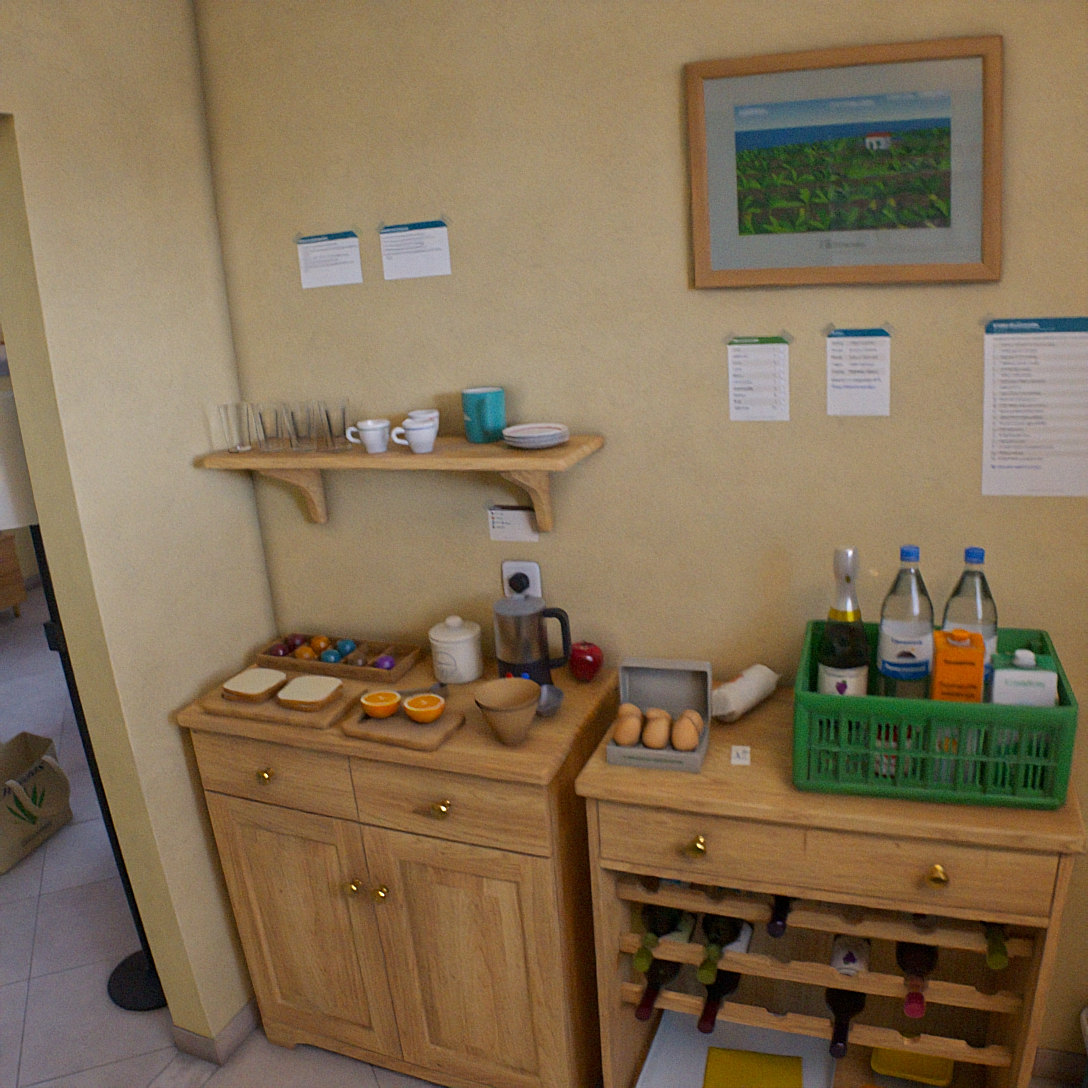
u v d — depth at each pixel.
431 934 1.728
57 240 1.532
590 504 1.782
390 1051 1.887
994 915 1.277
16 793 2.707
